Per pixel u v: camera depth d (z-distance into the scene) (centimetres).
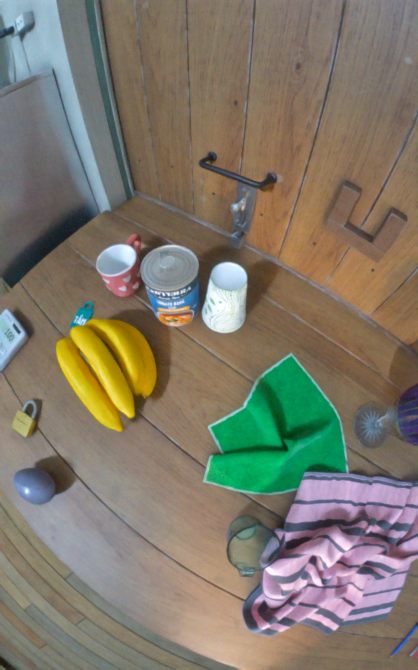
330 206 32.9
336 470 30.4
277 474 29.8
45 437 33.1
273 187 37.2
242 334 42.2
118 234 54.9
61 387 37.3
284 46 17.4
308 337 41.8
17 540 79.0
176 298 35.4
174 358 40.2
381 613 14.0
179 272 35.0
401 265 30.7
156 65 28.2
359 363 39.1
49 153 41.1
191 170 45.4
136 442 33.5
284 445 32.4
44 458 31.2
